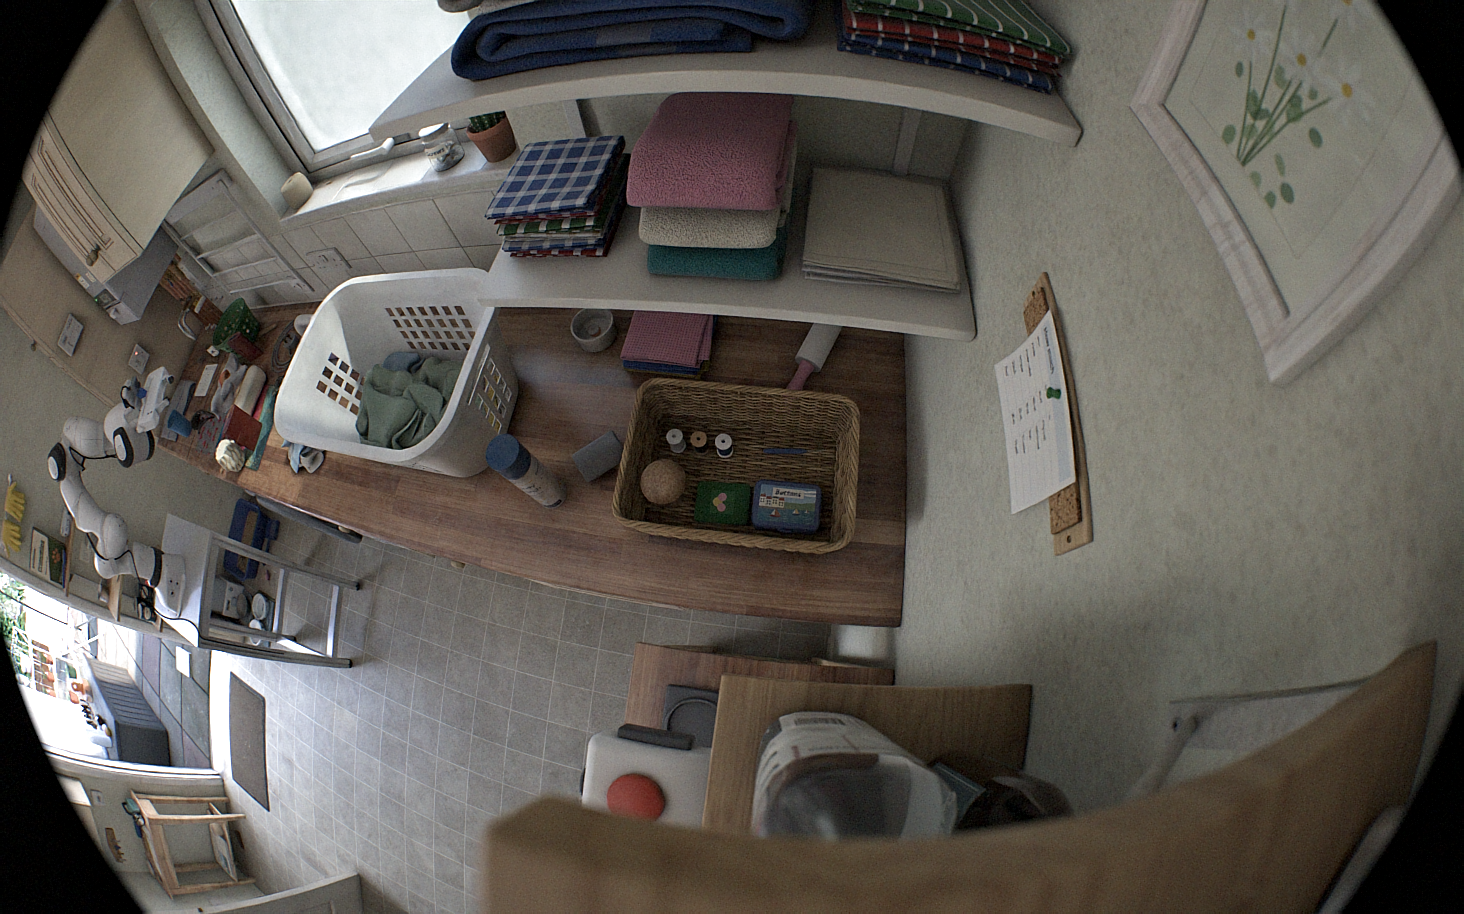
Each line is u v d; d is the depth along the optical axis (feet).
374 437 2.771
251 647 3.313
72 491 1.321
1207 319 0.602
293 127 2.247
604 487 2.895
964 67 1.027
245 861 3.061
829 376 3.133
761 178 1.528
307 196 2.626
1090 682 0.831
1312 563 0.325
